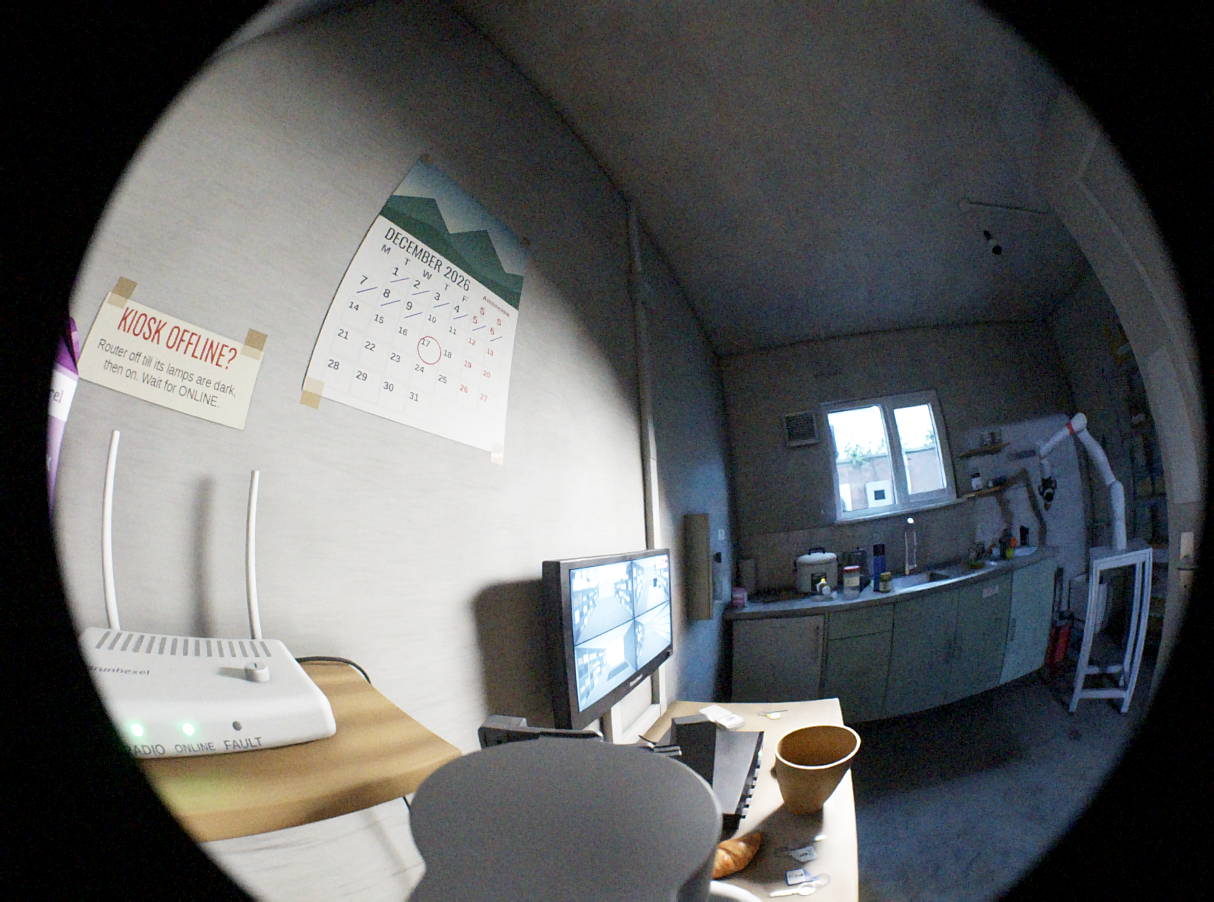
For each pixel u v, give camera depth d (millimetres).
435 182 367
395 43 175
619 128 847
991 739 521
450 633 349
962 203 753
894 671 1187
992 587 1002
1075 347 886
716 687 1455
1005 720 559
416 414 360
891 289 1590
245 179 100
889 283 1541
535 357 587
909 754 805
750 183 1077
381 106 228
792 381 2347
